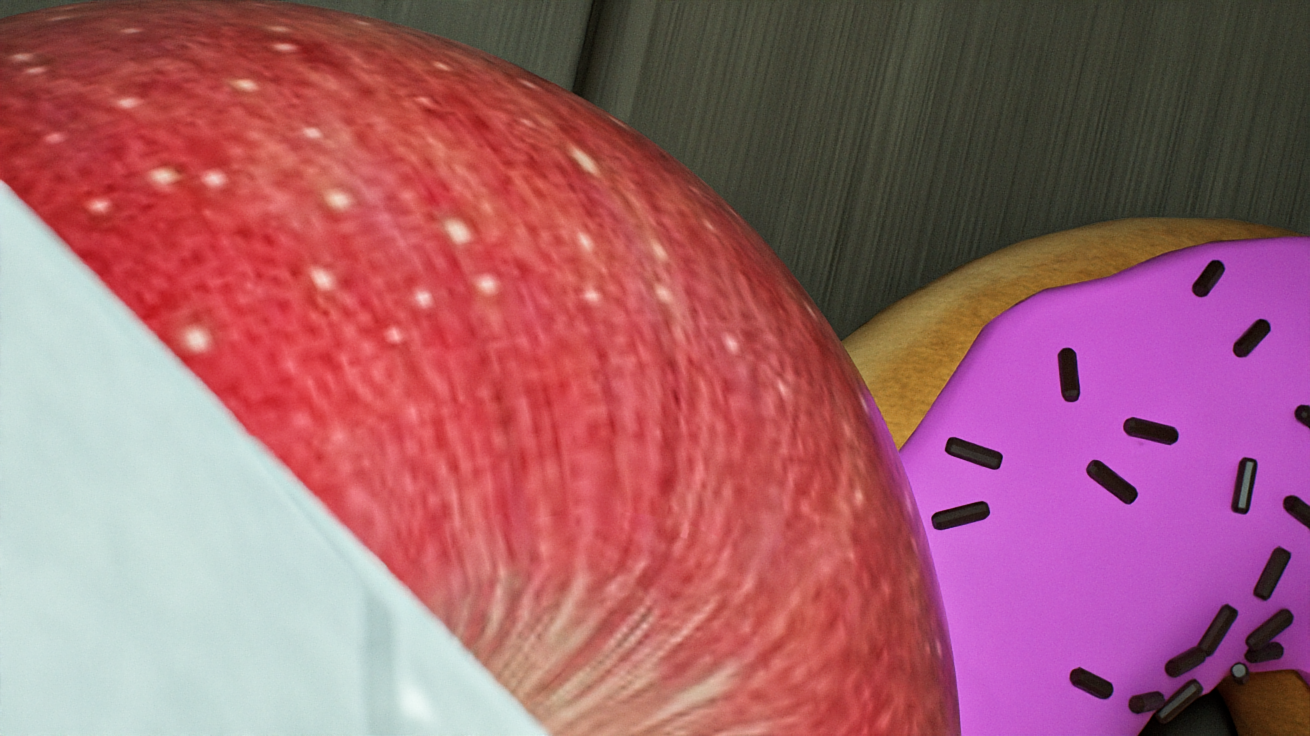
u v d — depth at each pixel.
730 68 0.282
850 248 0.291
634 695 0.196
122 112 0.192
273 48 0.198
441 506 0.184
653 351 0.192
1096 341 0.267
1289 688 0.294
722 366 0.195
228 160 0.189
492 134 0.196
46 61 0.197
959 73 0.296
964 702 0.256
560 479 0.187
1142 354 0.267
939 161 0.295
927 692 0.207
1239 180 0.316
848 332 0.291
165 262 0.184
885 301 0.293
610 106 0.276
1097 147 0.306
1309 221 0.322
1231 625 0.270
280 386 0.182
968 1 0.296
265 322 0.183
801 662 0.198
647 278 0.194
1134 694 0.266
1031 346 0.266
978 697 0.256
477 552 0.186
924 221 0.295
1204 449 0.267
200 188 0.187
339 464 0.182
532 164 0.195
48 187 0.187
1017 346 0.265
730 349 0.196
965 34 0.296
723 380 0.194
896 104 0.292
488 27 0.268
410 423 0.184
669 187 0.202
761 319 0.199
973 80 0.297
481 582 0.186
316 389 0.182
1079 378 0.265
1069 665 0.260
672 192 0.202
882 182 0.292
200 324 0.182
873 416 0.208
